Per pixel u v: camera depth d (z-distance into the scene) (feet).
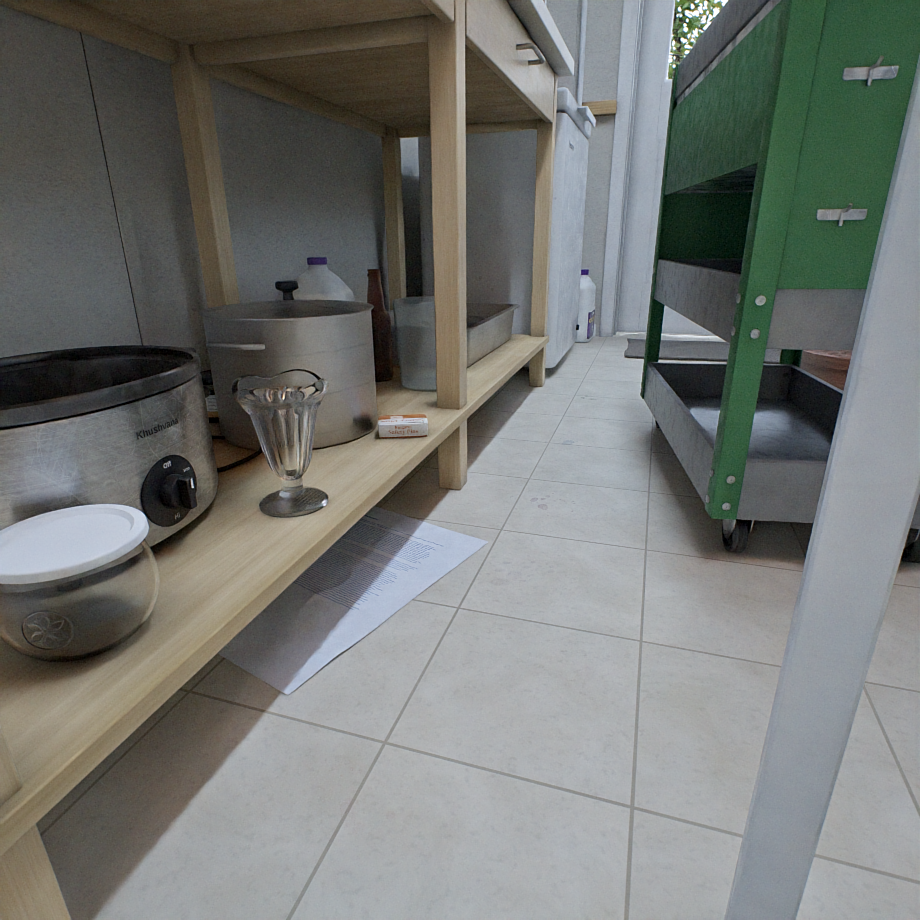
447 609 2.507
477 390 3.923
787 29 2.078
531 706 1.986
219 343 2.552
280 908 1.394
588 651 2.246
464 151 3.107
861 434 0.631
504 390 6.066
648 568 2.801
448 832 1.568
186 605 1.647
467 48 3.268
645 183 8.629
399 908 1.391
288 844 1.541
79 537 1.453
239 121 4.082
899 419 0.610
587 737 1.861
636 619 2.430
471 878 1.455
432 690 2.060
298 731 1.894
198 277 3.863
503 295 6.296
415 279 7.326
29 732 1.227
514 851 1.518
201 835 1.566
